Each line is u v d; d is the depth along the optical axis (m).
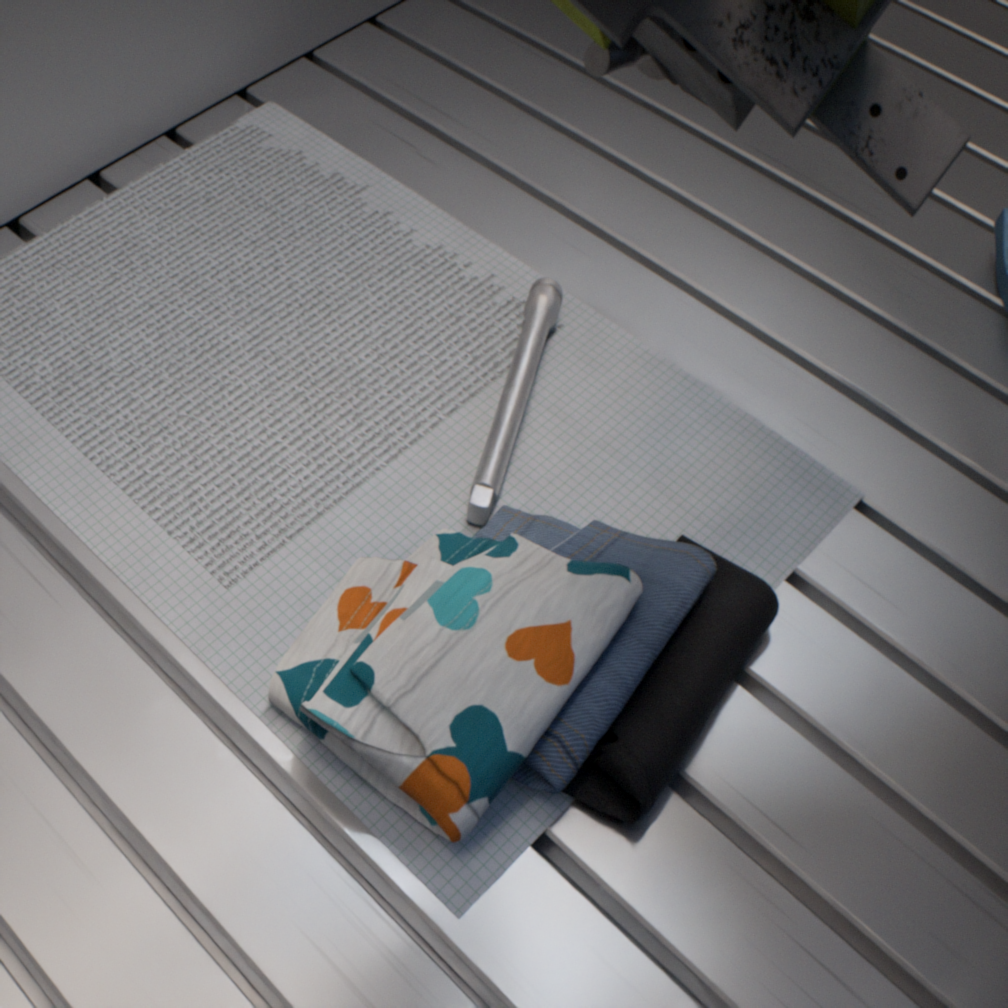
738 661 0.541
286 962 0.485
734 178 0.757
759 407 0.645
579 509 0.609
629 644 0.531
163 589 0.589
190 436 0.645
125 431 0.648
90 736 0.546
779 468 0.620
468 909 0.495
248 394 0.661
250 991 0.493
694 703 0.523
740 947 0.481
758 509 0.605
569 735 0.511
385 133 0.792
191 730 0.546
